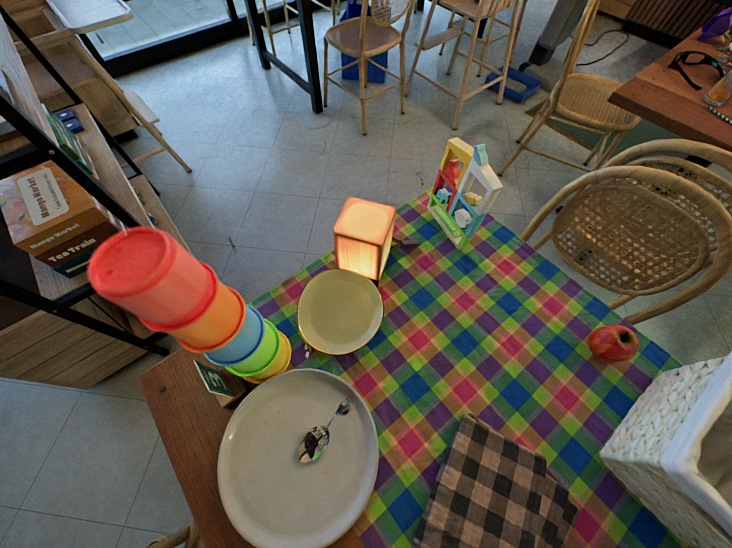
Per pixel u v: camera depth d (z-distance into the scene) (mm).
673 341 1305
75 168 614
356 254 507
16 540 989
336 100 2178
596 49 2516
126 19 1222
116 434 1139
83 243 796
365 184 1769
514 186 1756
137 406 1186
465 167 523
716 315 1362
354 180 1785
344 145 1938
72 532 999
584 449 463
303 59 2457
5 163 543
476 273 615
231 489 432
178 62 2442
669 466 342
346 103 2160
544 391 504
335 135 1987
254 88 2257
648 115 899
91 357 1082
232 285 1447
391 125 2036
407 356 534
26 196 772
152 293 229
